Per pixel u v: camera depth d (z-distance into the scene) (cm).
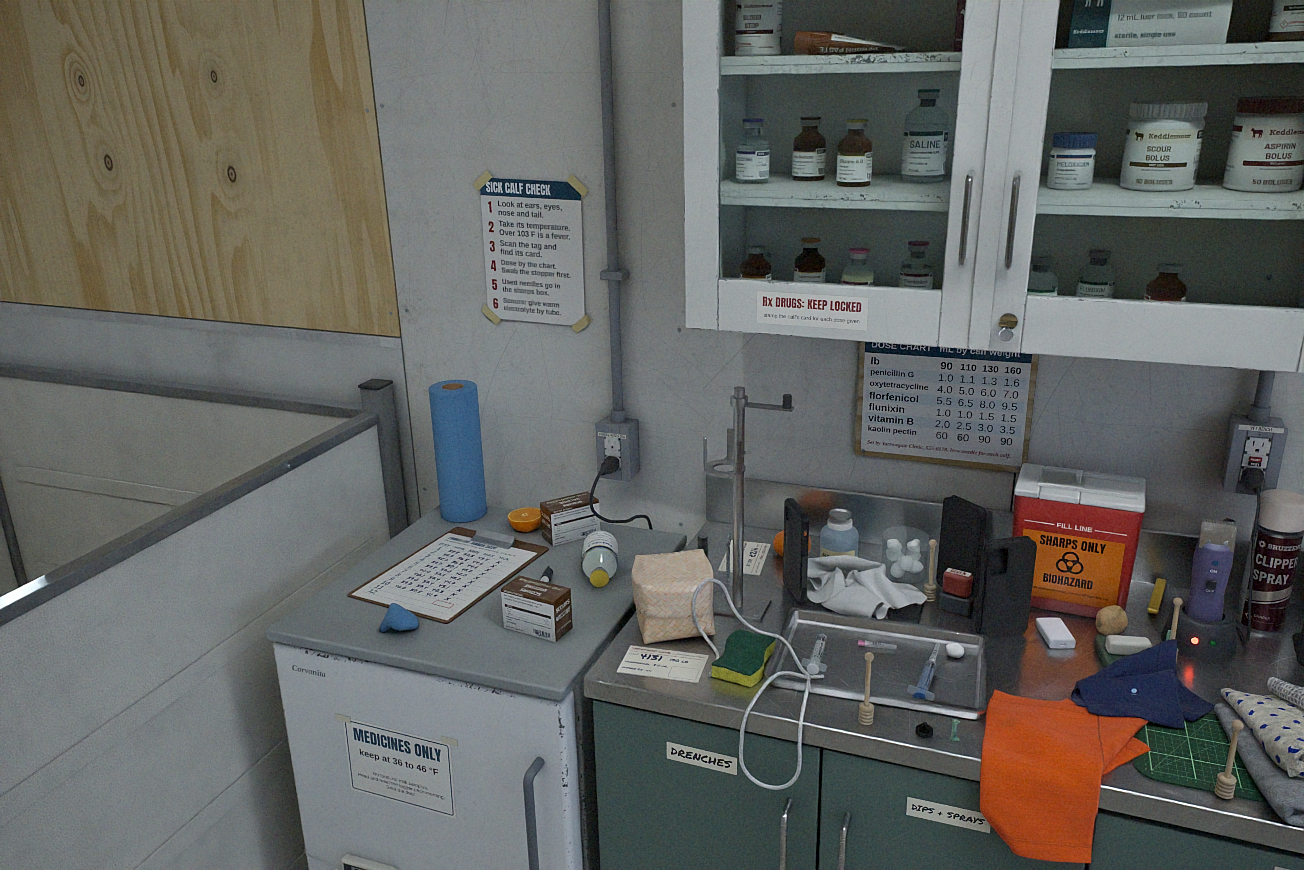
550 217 201.0
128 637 169.1
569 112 193.1
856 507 197.0
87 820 165.9
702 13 149.3
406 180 210.1
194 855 188.6
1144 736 142.3
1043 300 145.6
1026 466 177.7
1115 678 151.0
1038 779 135.5
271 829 207.4
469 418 208.7
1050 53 135.5
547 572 190.3
